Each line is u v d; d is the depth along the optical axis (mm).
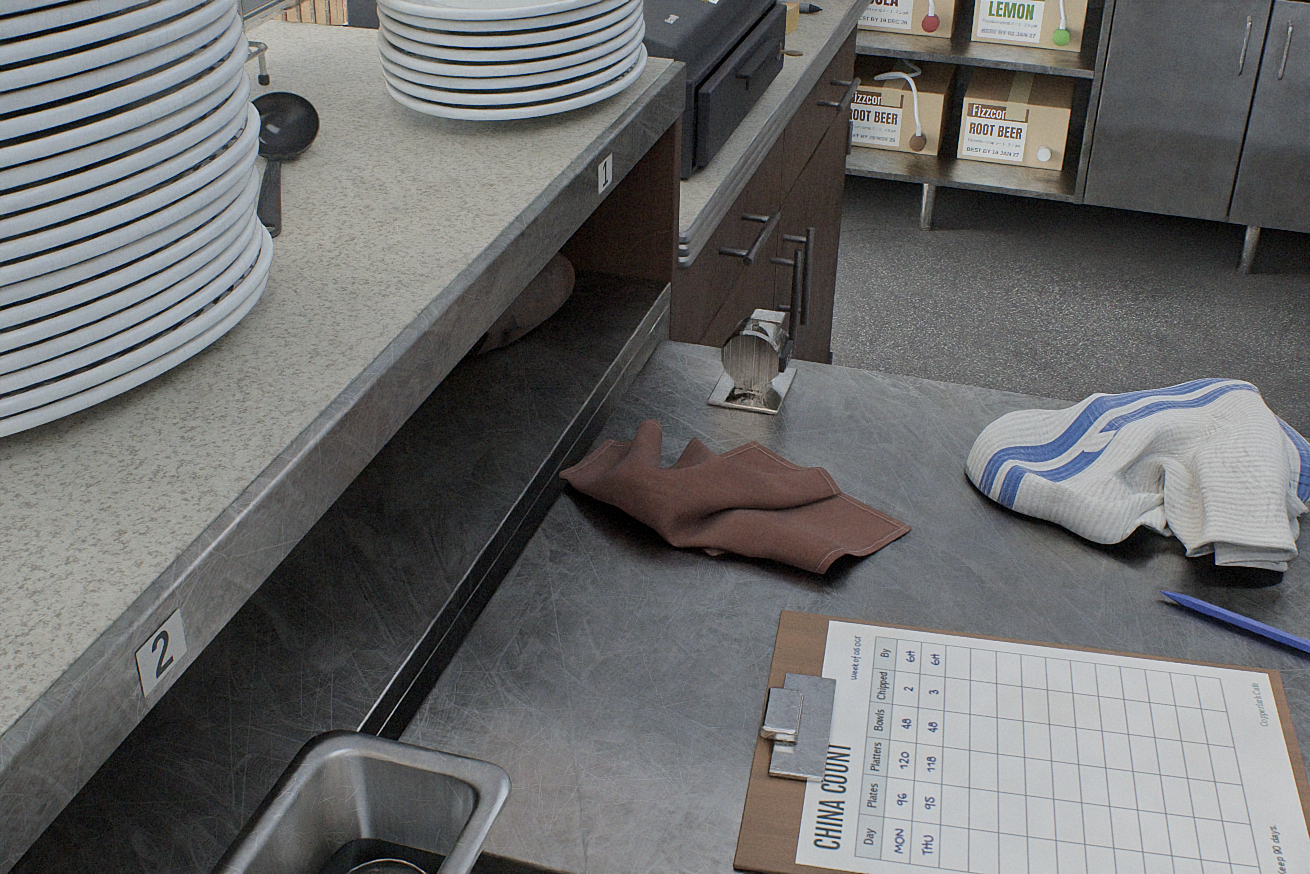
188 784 835
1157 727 888
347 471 798
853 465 1150
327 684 914
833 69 2306
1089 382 3152
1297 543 1068
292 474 737
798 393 1247
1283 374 3205
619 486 1067
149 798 825
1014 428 1128
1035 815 823
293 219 1007
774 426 1199
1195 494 1073
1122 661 942
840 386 1260
